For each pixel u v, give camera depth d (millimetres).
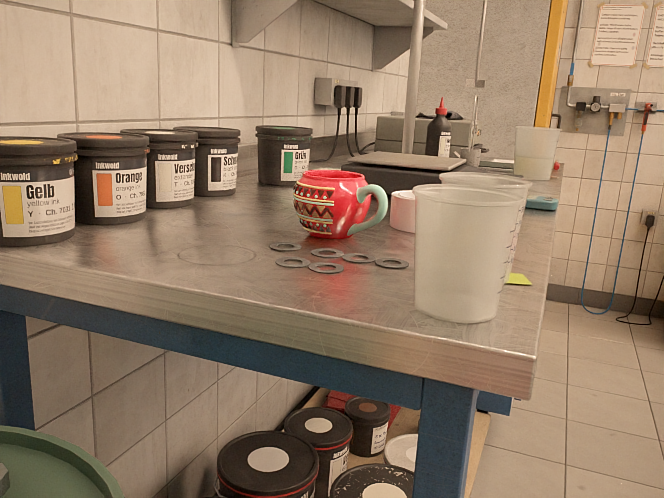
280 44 1474
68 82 876
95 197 806
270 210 984
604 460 1897
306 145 1248
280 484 1124
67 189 721
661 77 2987
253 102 1391
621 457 1918
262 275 635
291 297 572
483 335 504
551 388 2362
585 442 1993
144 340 646
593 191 3220
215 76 1230
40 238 702
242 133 1364
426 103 2695
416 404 539
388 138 2002
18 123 809
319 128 1780
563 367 2558
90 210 812
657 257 3173
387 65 2323
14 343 762
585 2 3039
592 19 3044
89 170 796
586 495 1721
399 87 2525
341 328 526
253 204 1028
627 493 1740
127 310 616
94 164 793
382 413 1545
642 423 2134
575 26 3080
